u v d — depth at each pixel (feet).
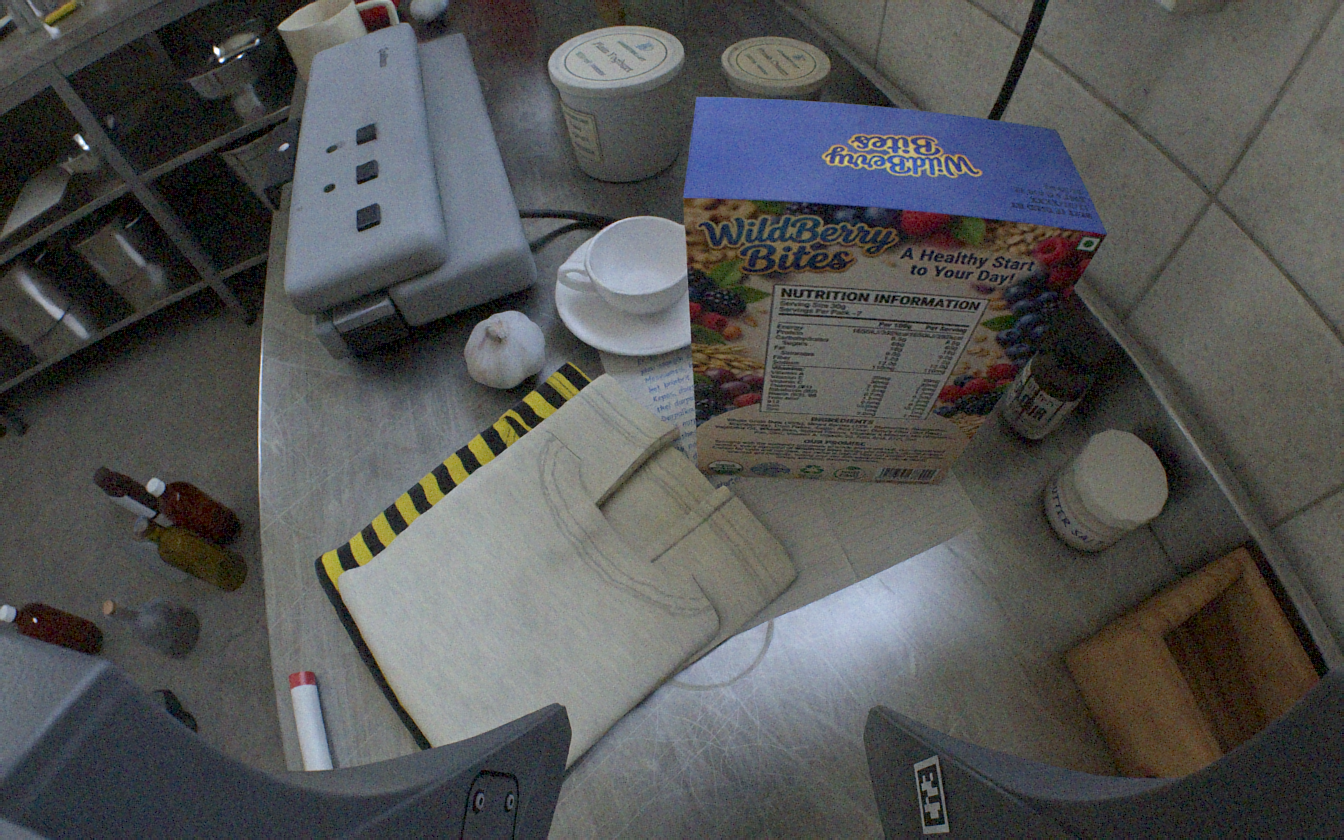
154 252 4.575
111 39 2.602
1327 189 0.607
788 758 0.918
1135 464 0.968
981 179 0.613
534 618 0.971
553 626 0.957
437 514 1.069
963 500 1.127
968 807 0.241
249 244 4.501
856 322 0.752
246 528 3.918
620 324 1.326
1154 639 0.745
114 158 3.170
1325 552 0.755
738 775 0.907
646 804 0.887
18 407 4.591
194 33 4.071
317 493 1.172
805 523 1.117
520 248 1.285
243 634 3.528
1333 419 0.701
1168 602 0.780
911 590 1.049
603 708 0.892
